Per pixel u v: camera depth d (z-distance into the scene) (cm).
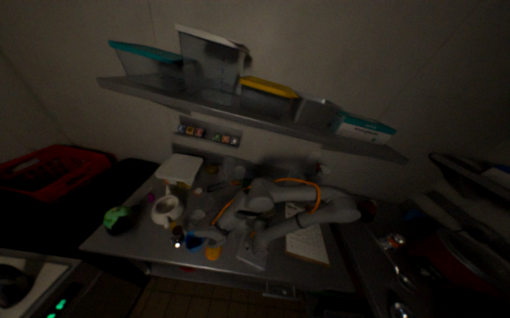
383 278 60.6
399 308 51.5
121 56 59.9
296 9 46.8
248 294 105.5
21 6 52.1
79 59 62.0
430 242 65.5
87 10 51.3
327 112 45.5
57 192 68.6
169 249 50.6
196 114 74.4
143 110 75.5
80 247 45.3
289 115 56.6
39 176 84.2
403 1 43.8
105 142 92.9
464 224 75.9
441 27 46.7
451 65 52.8
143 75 51.9
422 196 97.5
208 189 76.2
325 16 47.3
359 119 49.1
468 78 54.9
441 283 58.8
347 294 87.4
